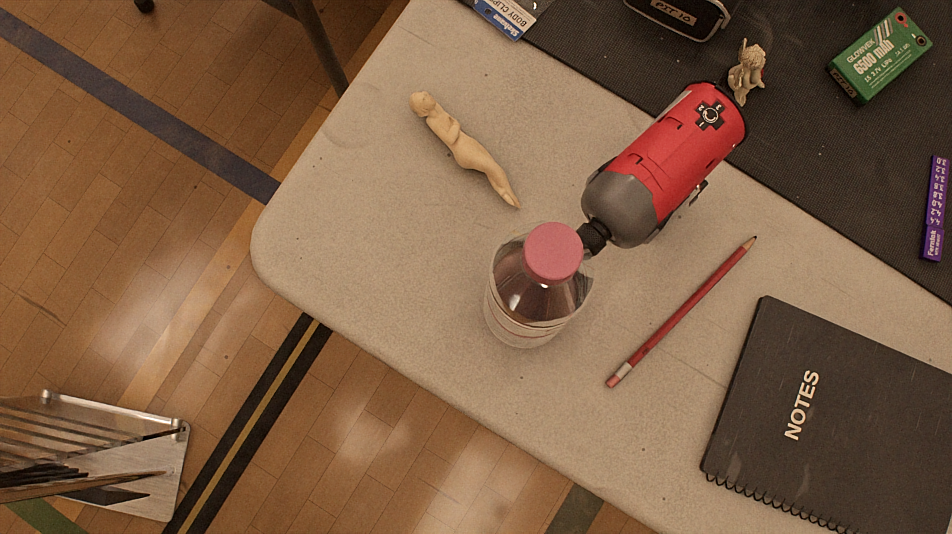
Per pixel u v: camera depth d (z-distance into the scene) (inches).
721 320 24.55
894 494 23.11
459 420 52.51
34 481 40.54
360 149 25.46
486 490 51.67
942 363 24.36
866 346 23.97
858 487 23.14
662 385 24.15
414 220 25.04
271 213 25.03
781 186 25.23
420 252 24.85
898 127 25.70
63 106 56.40
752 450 23.34
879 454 23.34
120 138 55.96
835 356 23.90
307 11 39.14
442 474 51.83
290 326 53.55
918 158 25.50
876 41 25.49
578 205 25.19
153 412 52.32
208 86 56.77
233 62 57.14
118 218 54.83
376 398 52.72
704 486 23.58
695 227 25.10
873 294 24.76
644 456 23.74
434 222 25.03
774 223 25.16
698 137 18.66
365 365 53.12
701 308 24.61
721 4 23.70
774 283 24.79
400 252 24.84
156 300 53.76
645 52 26.05
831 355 23.90
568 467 23.68
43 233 54.57
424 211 25.10
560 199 25.22
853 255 25.00
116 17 57.80
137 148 55.82
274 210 25.05
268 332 53.45
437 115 24.96
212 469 51.34
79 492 41.71
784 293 24.73
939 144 25.61
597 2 26.38
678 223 25.12
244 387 52.73
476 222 25.05
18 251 54.30
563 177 25.36
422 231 24.97
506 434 23.90
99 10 57.91
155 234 54.64
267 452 51.95
